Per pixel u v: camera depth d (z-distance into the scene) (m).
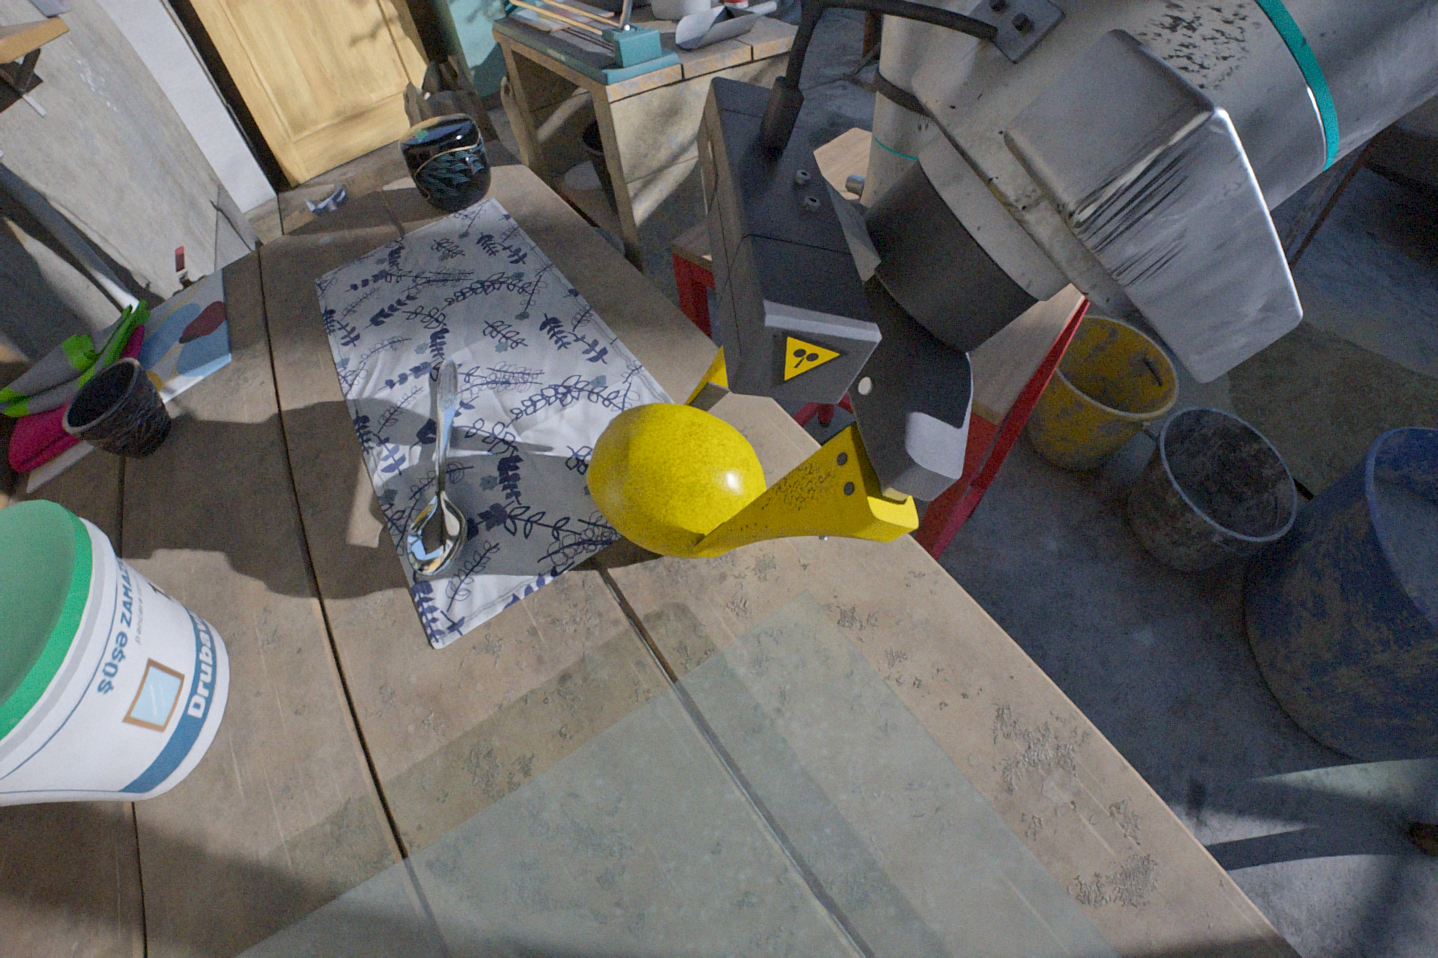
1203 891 0.192
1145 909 0.193
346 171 2.518
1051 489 1.282
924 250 0.159
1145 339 1.191
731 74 1.288
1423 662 0.648
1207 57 0.090
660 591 0.296
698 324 0.769
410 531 0.313
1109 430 1.133
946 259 0.156
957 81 0.127
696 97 1.281
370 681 0.274
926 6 0.121
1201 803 0.867
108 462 0.376
